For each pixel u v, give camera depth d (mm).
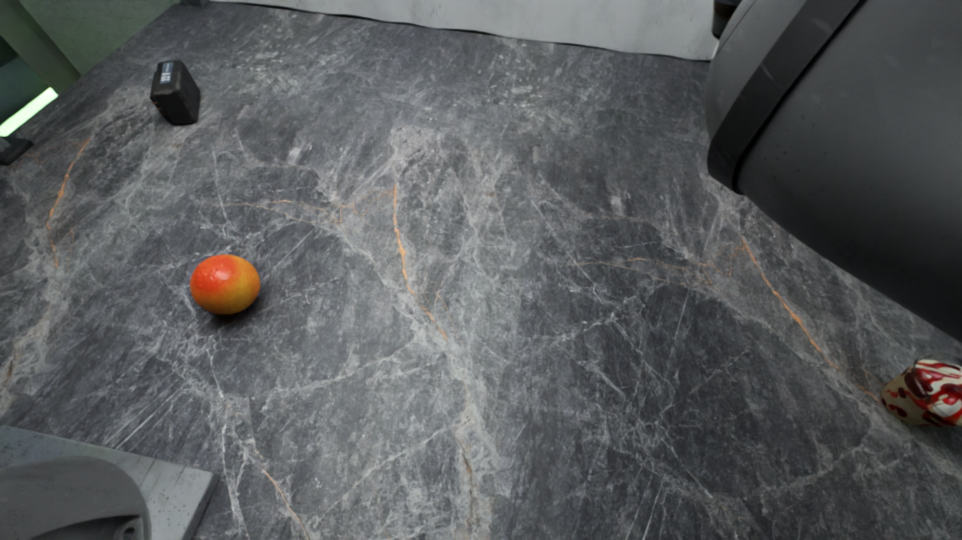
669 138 792
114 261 597
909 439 489
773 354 546
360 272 599
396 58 921
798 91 163
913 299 159
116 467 427
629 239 648
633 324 565
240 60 898
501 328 555
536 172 728
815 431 491
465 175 718
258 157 728
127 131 757
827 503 449
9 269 584
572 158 751
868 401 514
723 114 194
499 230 651
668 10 885
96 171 697
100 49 1282
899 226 146
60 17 1210
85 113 782
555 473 458
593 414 495
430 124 794
